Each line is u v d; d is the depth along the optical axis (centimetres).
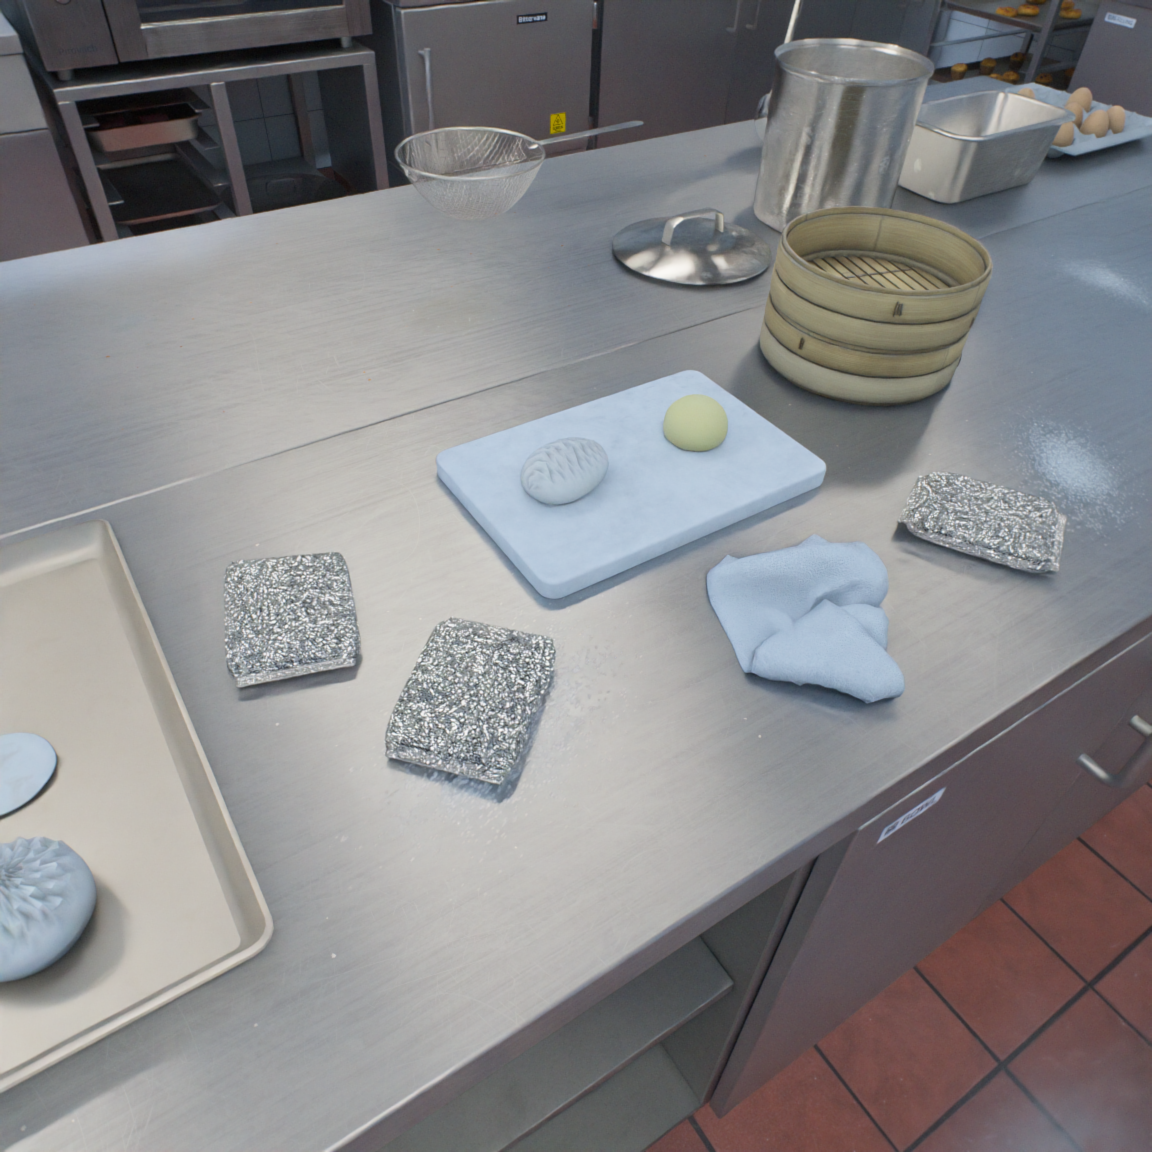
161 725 58.5
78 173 286.5
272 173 317.3
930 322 83.2
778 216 119.7
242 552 71.2
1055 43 344.9
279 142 325.1
